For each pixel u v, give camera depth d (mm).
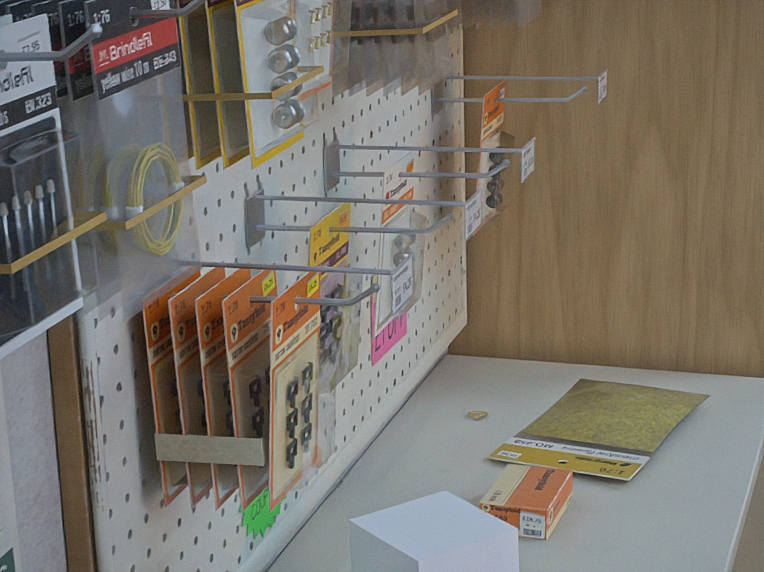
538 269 1908
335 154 1468
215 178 1233
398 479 1619
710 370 1883
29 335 800
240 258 1287
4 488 1022
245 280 1166
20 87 790
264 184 1324
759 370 1866
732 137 1804
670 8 1786
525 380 1862
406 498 1577
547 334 1926
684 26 1787
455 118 1840
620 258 1877
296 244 1399
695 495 1566
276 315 1085
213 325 1117
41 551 1074
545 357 1935
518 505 1488
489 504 1494
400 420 1761
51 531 1085
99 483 1083
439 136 1791
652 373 1872
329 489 1600
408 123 1677
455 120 1841
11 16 817
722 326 1865
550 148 1865
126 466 1122
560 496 1519
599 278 1890
